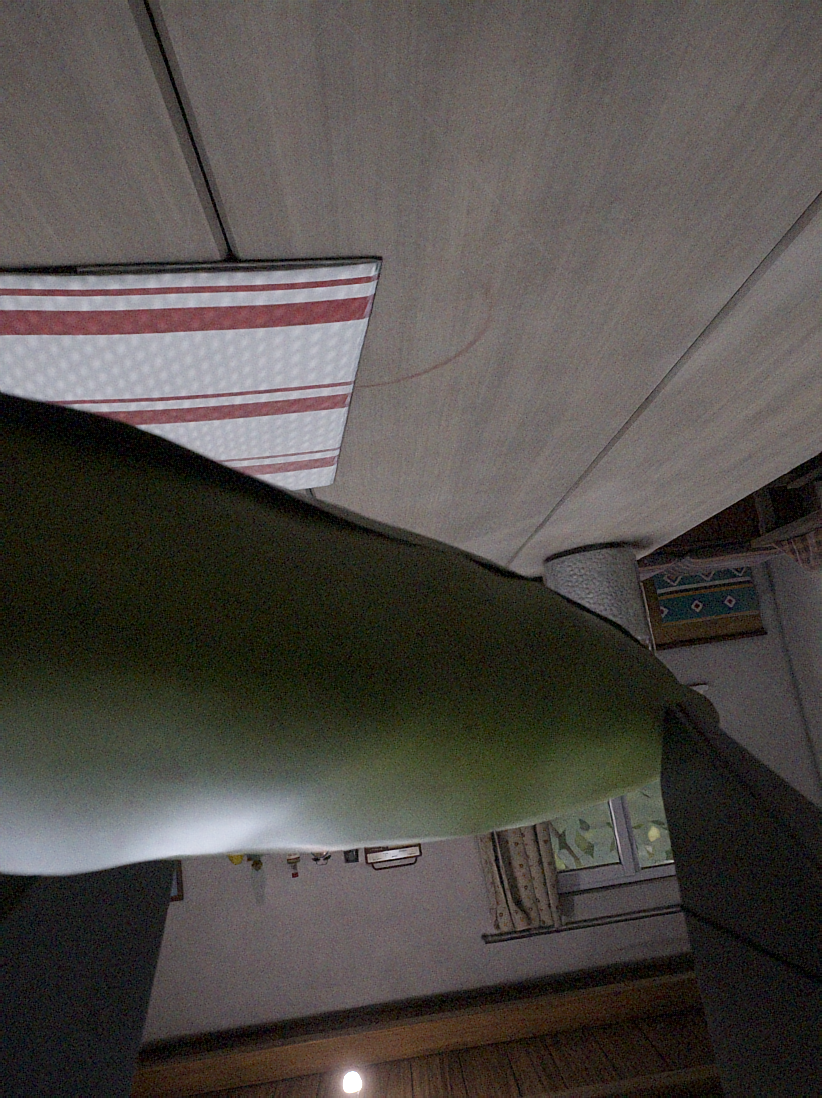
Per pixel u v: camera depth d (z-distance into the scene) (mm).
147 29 133
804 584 3991
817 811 66
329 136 162
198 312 215
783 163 193
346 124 159
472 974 3850
